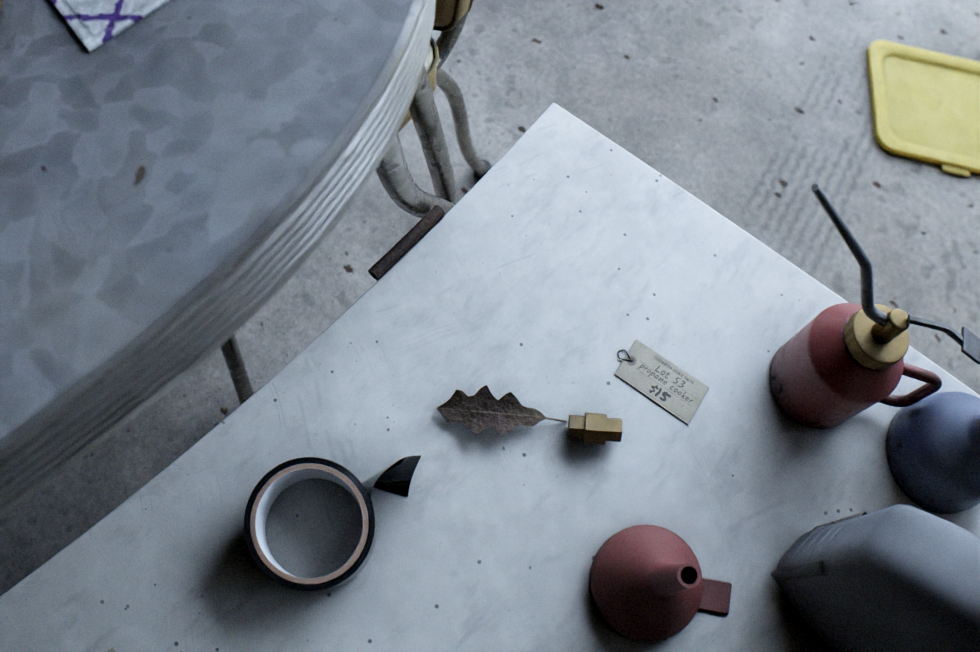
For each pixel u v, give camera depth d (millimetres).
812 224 935
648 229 586
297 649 427
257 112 390
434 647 409
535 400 514
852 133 1011
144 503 521
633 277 561
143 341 312
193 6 456
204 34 437
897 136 976
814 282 510
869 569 282
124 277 337
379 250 1093
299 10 435
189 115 398
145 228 354
